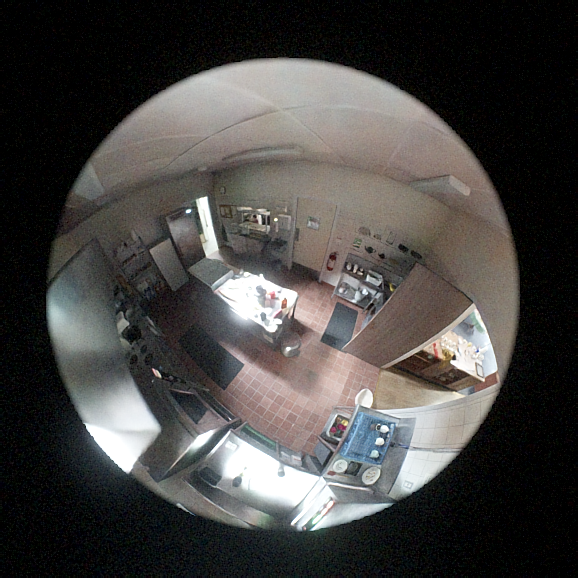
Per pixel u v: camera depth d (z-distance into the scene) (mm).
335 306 3081
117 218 1360
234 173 2610
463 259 737
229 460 626
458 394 1078
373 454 587
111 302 445
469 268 633
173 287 3067
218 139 589
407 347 1380
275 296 1989
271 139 739
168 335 2299
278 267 3788
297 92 152
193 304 2935
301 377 2014
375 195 1638
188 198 2756
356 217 2095
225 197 3298
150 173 813
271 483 487
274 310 1854
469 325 2430
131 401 178
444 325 873
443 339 1390
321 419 1517
